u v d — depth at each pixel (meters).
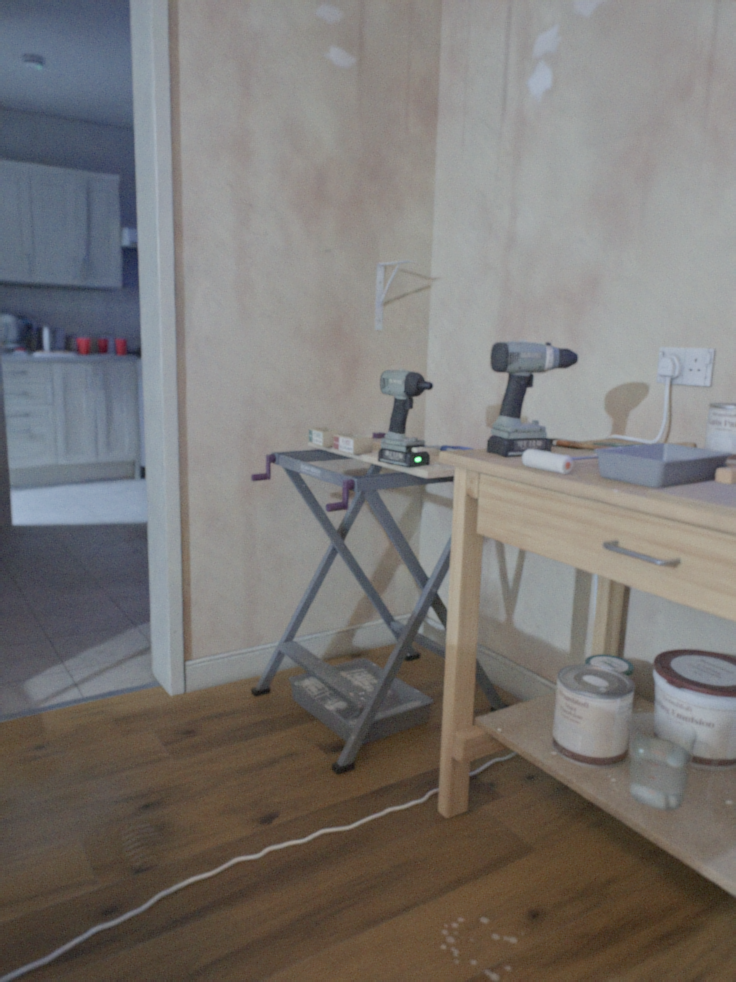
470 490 1.613
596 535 1.331
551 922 1.479
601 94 1.962
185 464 2.255
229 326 2.250
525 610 2.366
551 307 2.168
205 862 1.620
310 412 2.451
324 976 1.341
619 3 1.894
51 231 5.310
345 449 2.130
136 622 2.933
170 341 2.146
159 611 2.369
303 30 2.207
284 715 2.251
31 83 4.758
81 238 5.415
